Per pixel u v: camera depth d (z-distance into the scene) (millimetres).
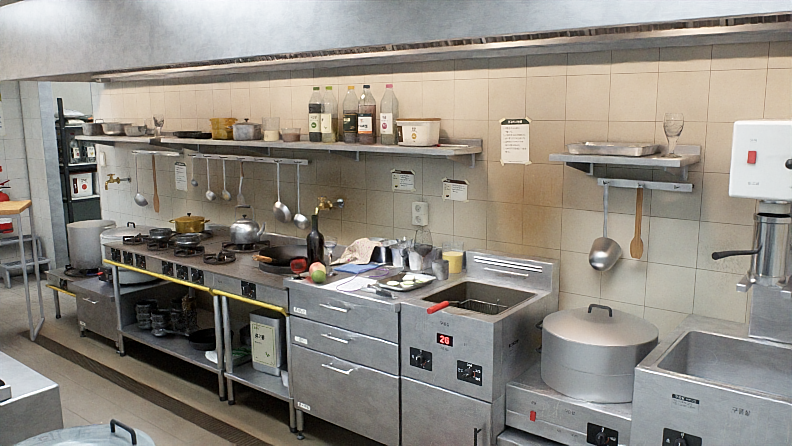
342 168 3795
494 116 3120
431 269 3272
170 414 3545
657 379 2051
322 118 3577
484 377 2518
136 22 3414
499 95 3087
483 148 3184
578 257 2957
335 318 2977
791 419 1823
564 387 2479
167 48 3272
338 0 2518
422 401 2729
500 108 3094
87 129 5075
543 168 3001
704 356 2418
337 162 3813
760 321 2318
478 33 2158
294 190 4080
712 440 1970
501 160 3129
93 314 4591
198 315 4640
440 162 3356
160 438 3285
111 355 4407
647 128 2681
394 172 3554
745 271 2526
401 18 2344
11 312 5360
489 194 3201
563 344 2459
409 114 3435
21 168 6481
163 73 4681
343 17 2515
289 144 3669
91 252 4960
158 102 4884
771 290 2281
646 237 2750
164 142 4454
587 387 2420
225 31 2969
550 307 2861
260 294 3296
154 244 4144
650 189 2710
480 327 2495
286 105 4013
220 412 3568
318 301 3032
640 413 2102
